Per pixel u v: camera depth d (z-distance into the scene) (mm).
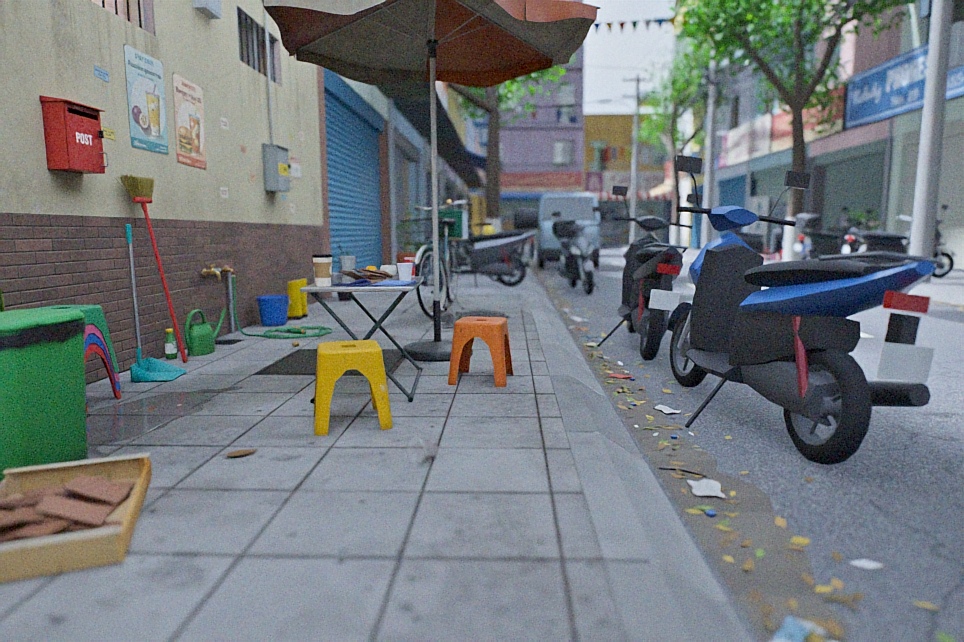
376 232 11318
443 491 1937
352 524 1715
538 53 4413
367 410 2833
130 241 3378
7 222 2794
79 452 2193
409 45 4393
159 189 4034
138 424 2631
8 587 1406
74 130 3061
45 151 3026
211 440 2420
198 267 4549
